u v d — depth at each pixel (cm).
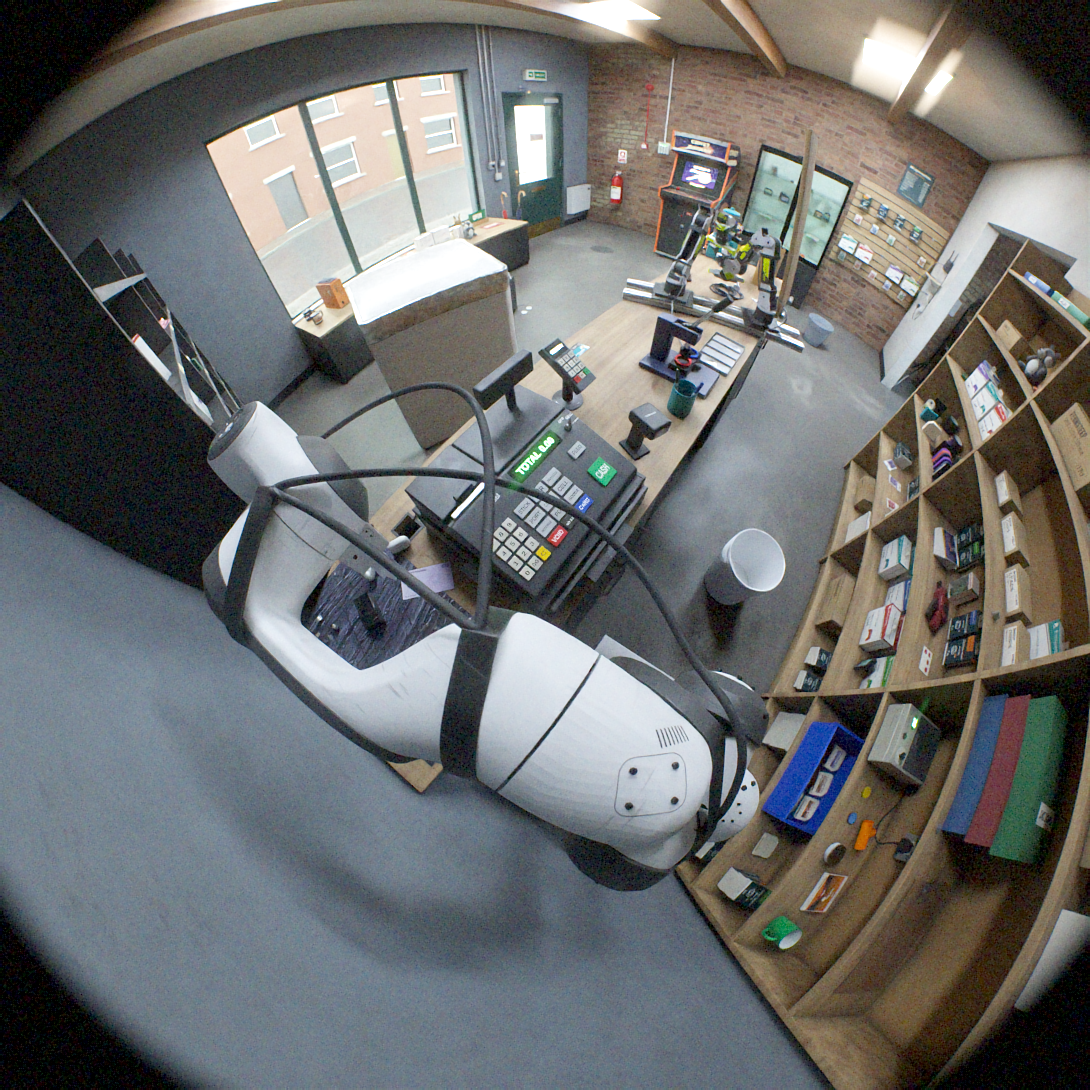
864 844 48.4
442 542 90.4
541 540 73.5
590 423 104.6
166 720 24.7
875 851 48.2
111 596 26.7
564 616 82.6
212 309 137.5
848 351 271.7
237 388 198.1
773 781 95.7
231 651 54.6
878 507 139.3
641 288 136.6
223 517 58.5
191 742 26.5
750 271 158.0
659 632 169.2
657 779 14.7
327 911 20.0
